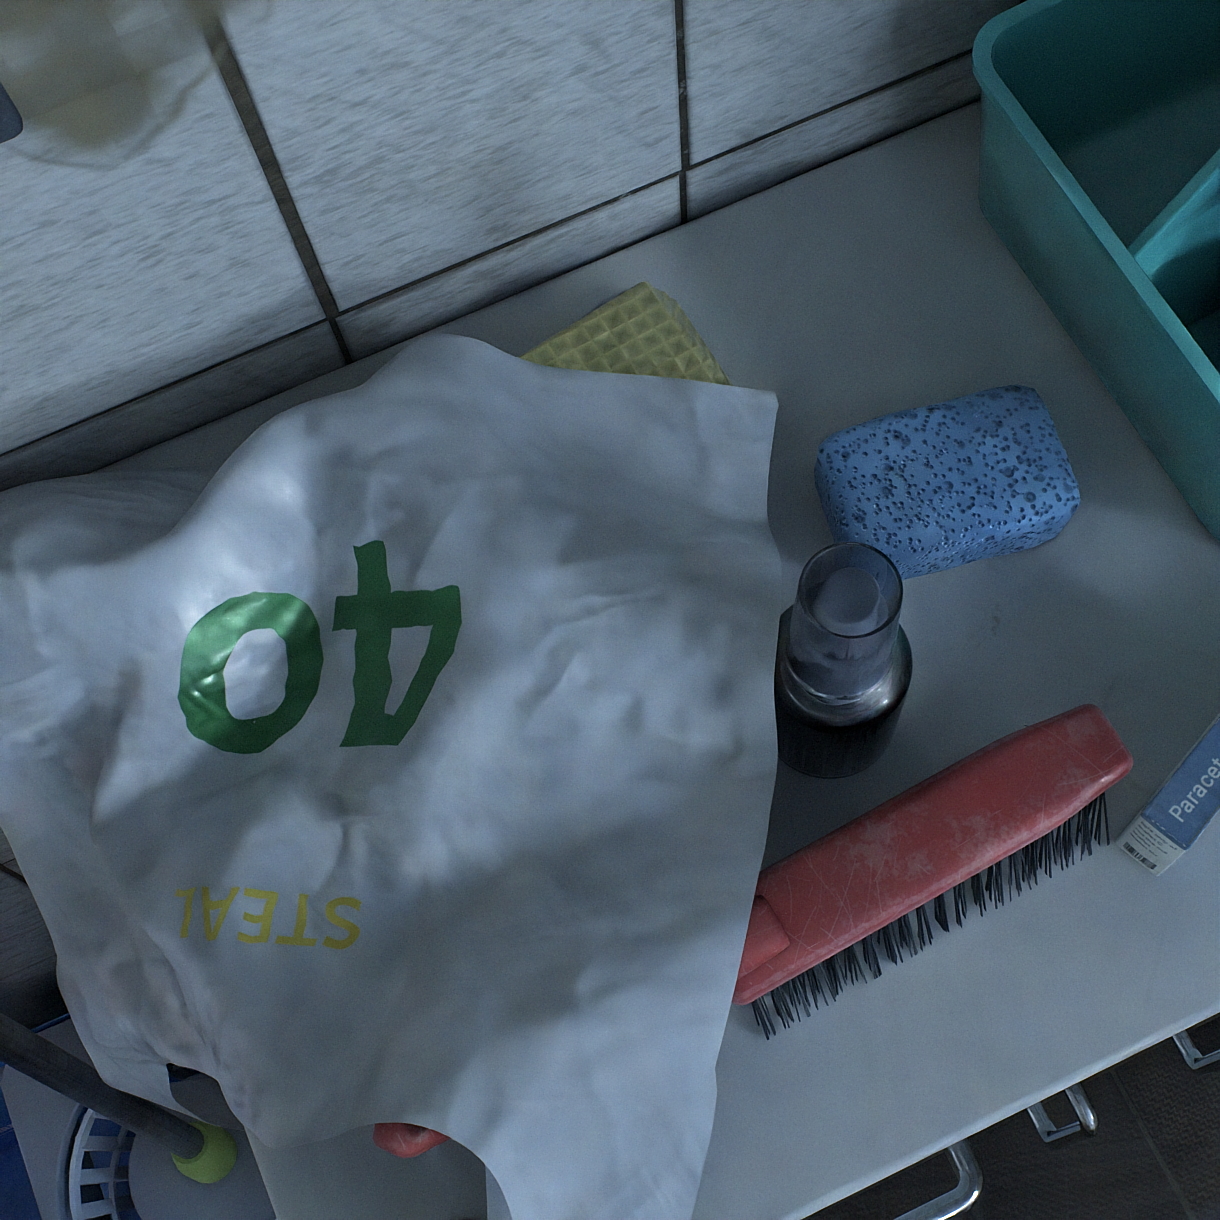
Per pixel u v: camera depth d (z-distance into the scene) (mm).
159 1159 1193
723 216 736
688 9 621
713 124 690
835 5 656
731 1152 602
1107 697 655
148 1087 737
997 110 653
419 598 617
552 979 555
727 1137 604
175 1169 1187
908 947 616
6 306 601
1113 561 674
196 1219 1172
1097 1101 1404
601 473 645
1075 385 701
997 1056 610
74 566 610
